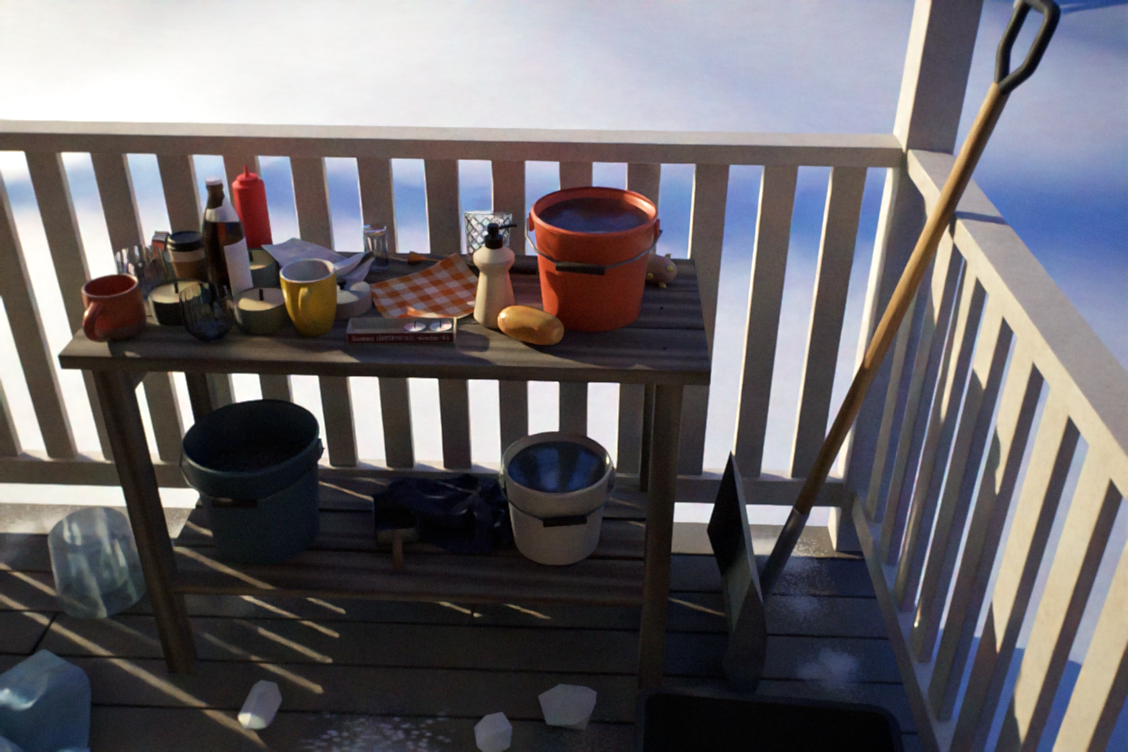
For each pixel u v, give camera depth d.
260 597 2.286
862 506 2.281
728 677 1.961
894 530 2.075
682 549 2.426
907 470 2.002
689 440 2.324
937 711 1.784
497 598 1.979
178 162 2.045
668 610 2.258
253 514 1.965
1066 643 1.339
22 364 2.292
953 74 1.870
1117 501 1.225
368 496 2.230
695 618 2.238
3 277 2.187
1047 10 1.480
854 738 1.858
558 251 1.716
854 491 2.335
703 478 2.364
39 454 2.430
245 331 1.780
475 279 1.953
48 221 2.119
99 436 2.381
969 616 1.666
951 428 1.797
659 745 1.896
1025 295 1.441
